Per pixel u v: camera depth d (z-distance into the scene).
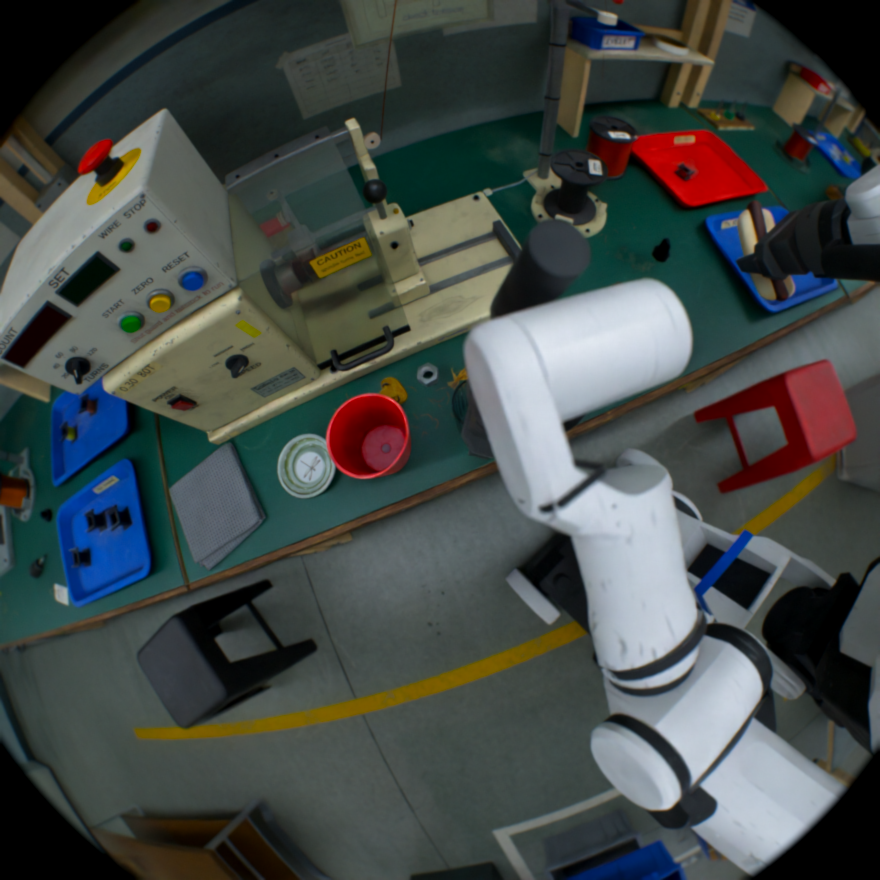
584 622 0.964
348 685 1.142
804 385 0.757
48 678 1.231
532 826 0.933
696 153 0.622
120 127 0.369
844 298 0.507
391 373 0.565
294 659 1.036
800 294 0.503
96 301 0.248
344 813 1.009
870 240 0.161
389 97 0.577
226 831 0.775
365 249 0.346
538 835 0.918
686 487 1.171
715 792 0.128
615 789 0.936
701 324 0.530
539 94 0.654
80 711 1.172
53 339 0.246
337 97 0.537
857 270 0.180
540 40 0.510
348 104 0.562
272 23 0.342
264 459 0.557
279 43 0.386
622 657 0.186
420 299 0.559
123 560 0.544
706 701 0.162
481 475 0.517
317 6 0.342
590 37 0.431
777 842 0.069
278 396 0.534
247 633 1.217
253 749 1.101
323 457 0.536
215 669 0.754
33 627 0.537
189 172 0.270
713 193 0.589
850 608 0.231
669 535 0.176
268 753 1.094
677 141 0.621
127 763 1.090
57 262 0.190
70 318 0.241
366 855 0.945
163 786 1.056
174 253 0.257
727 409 1.035
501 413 0.176
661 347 0.173
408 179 0.664
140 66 0.287
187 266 0.277
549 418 0.165
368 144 0.394
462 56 0.524
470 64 0.547
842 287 0.516
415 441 0.537
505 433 0.182
